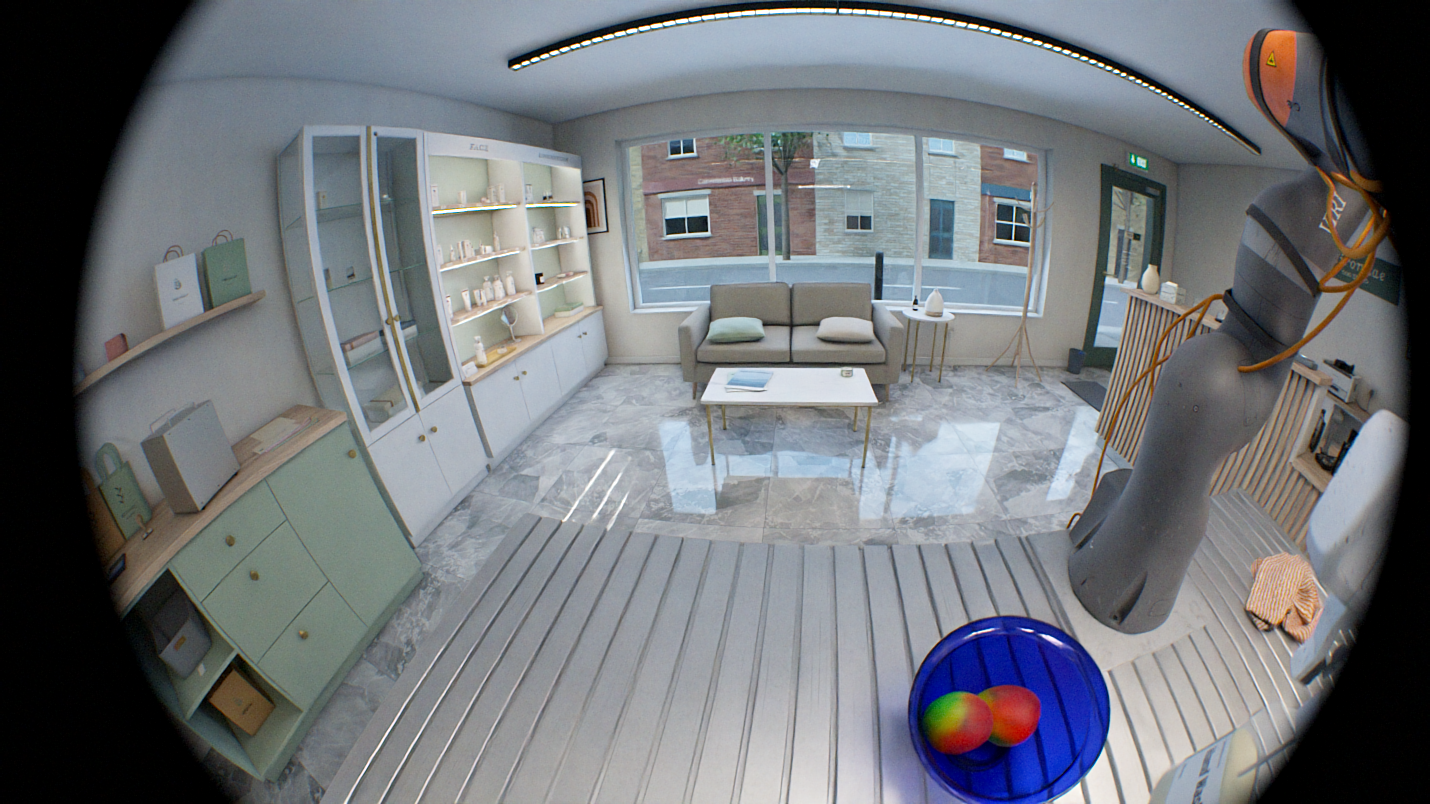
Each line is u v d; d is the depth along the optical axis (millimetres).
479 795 217
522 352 2385
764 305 3179
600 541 686
